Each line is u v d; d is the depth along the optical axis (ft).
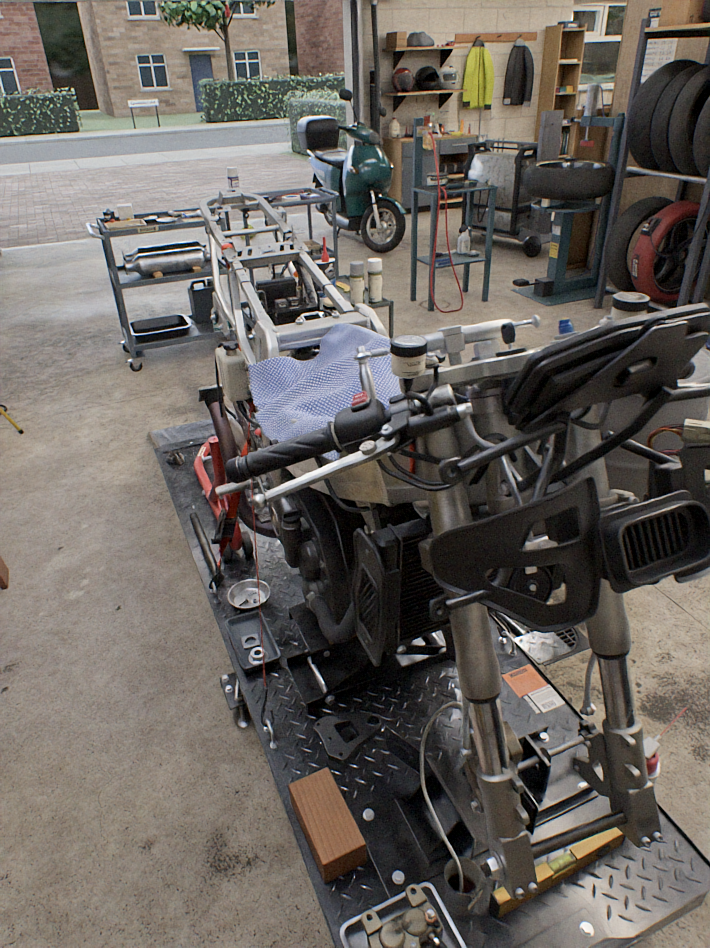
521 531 2.148
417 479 2.710
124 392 12.271
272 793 5.389
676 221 13.290
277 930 4.533
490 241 15.348
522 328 14.430
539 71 26.505
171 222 12.086
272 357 4.688
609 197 15.618
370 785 4.630
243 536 6.734
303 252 5.792
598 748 3.350
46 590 7.617
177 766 5.629
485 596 2.281
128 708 6.161
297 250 5.793
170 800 5.369
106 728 5.981
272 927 4.550
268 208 6.375
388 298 16.604
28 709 6.191
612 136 14.994
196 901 4.709
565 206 15.248
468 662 2.915
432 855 4.161
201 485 7.888
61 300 17.448
